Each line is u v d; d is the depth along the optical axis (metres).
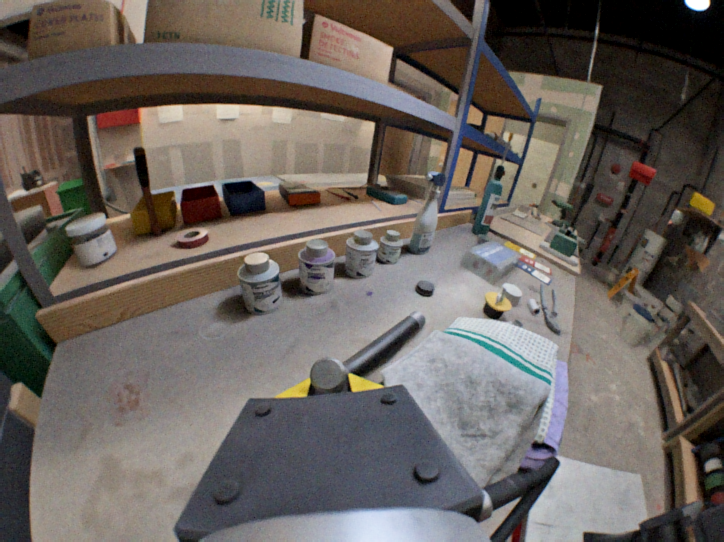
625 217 2.954
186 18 0.176
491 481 0.171
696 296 1.239
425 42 0.677
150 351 0.243
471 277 0.597
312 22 0.311
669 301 1.538
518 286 0.594
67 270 0.230
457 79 1.033
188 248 0.380
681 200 1.968
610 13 1.384
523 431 0.174
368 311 0.422
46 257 0.199
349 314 0.407
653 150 2.163
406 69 2.573
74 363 0.165
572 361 1.370
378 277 0.528
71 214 0.322
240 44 0.260
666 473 0.441
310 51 0.345
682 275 1.649
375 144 1.054
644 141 2.154
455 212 0.939
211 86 0.418
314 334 0.352
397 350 0.350
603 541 0.095
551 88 2.018
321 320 0.382
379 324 0.396
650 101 1.865
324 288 0.441
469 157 3.165
